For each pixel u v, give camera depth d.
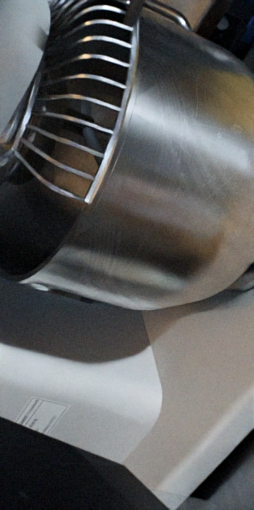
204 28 1.062
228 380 0.765
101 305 0.926
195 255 0.667
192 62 0.656
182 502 0.856
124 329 0.906
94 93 0.804
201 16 1.058
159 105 0.624
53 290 1.387
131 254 0.654
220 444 0.775
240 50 2.204
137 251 0.653
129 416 0.846
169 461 0.807
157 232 0.646
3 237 0.786
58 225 0.830
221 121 0.650
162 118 0.624
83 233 0.633
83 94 0.797
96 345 0.873
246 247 0.693
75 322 0.884
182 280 0.683
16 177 0.685
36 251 0.795
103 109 0.845
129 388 0.847
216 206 0.653
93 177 0.601
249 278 0.765
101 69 0.817
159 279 0.679
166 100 0.628
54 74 0.677
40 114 0.614
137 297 0.703
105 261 0.657
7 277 0.715
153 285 0.685
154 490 0.817
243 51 2.207
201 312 0.834
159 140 0.624
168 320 0.882
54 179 0.843
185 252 0.663
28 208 0.821
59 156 0.845
